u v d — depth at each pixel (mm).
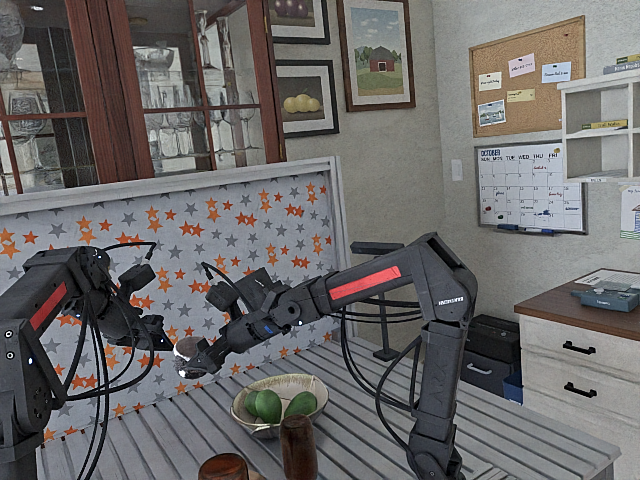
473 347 2451
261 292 848
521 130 2322
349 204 2428
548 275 2368
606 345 1589
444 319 692
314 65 2235
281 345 1550
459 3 2494
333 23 2295
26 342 515
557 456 957
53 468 1105
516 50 2280
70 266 687
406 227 2655
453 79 2606
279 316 821
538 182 2308
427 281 694
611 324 1559
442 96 2685
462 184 2683
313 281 818
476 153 2549
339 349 1568
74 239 1212
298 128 2218
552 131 2223
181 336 1376
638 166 1759
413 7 2560
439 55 2652
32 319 570
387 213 2571
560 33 2106
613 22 1947
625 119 1825
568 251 2265
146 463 1090
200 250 1384
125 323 814
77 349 631
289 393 1258
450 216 2792
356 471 976
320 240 1596
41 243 1176
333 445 1069
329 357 1517
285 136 2174
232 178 1375
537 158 2291
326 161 1536
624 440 1600
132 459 1103
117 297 833
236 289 839
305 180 1547
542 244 2363
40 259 692
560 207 2244
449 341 710
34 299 583
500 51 2346
